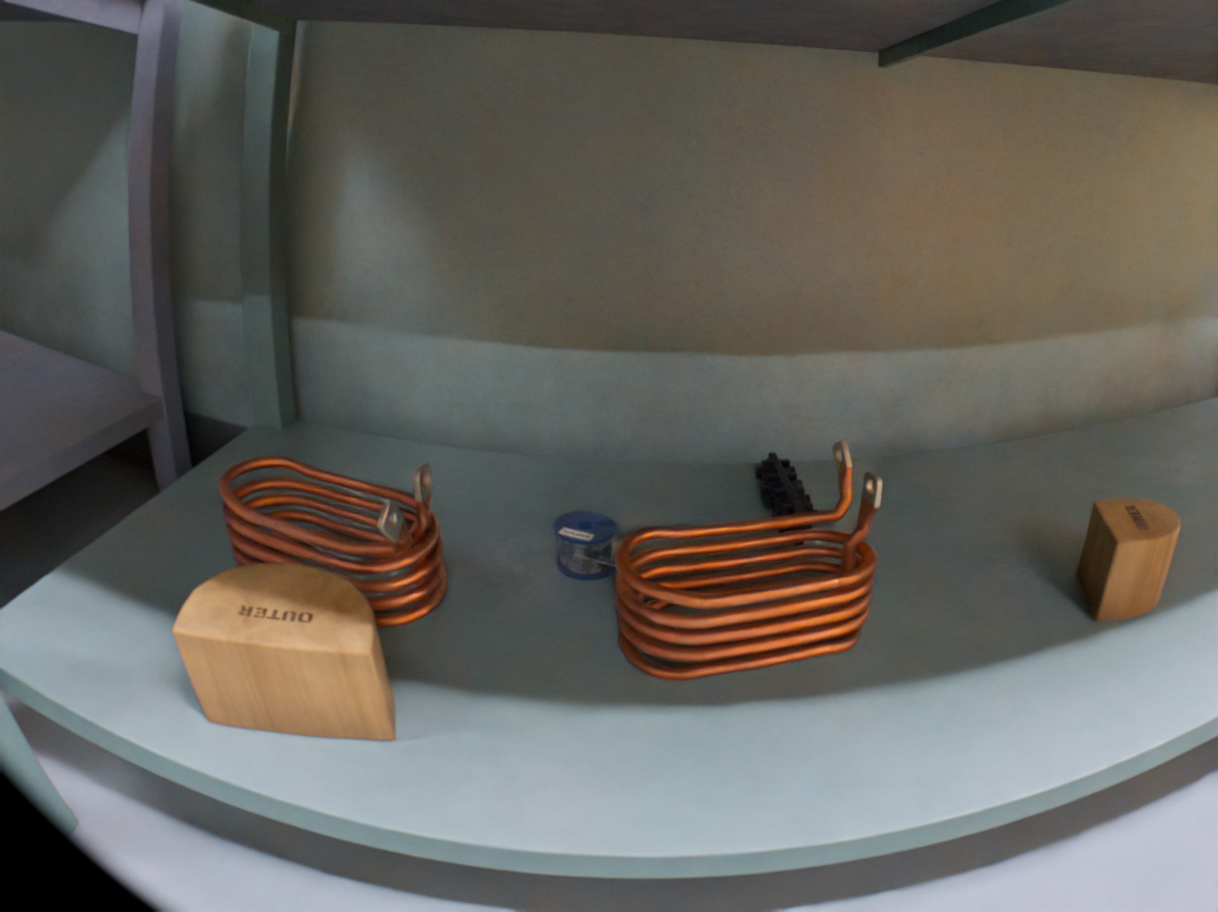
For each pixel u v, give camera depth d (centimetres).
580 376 79.9
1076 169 91.9
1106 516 46.0
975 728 30.9
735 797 25.7
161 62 67.4
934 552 56.0
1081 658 36.6
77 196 69.1
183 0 71.4
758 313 83.8
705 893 26.5
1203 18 48.3
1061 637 39.8
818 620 39.9
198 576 34.3
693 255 83.2
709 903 25.5
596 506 63.6
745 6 57.6
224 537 41.0
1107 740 27.1
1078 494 65.1
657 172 83.3
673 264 82.7
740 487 71.1
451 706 30.3
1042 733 29.2
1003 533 58.5
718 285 83.4
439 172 79.2
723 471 75.3
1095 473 69.9
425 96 79.5
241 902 14.0
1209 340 94.3
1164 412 86.8
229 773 17.6
